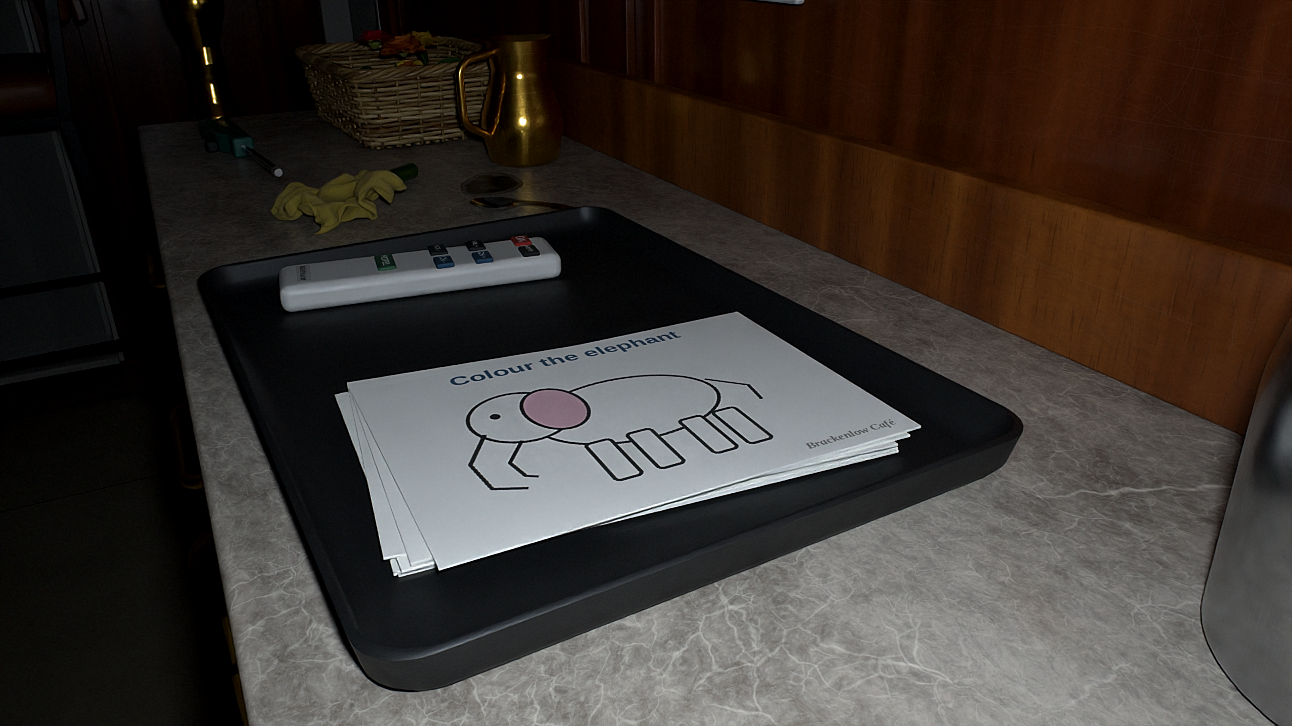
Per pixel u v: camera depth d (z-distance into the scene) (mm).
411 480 366
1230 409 420
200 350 519
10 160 2215
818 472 385
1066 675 288
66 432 2297
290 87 2389
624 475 367
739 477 365
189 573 1788
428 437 396
